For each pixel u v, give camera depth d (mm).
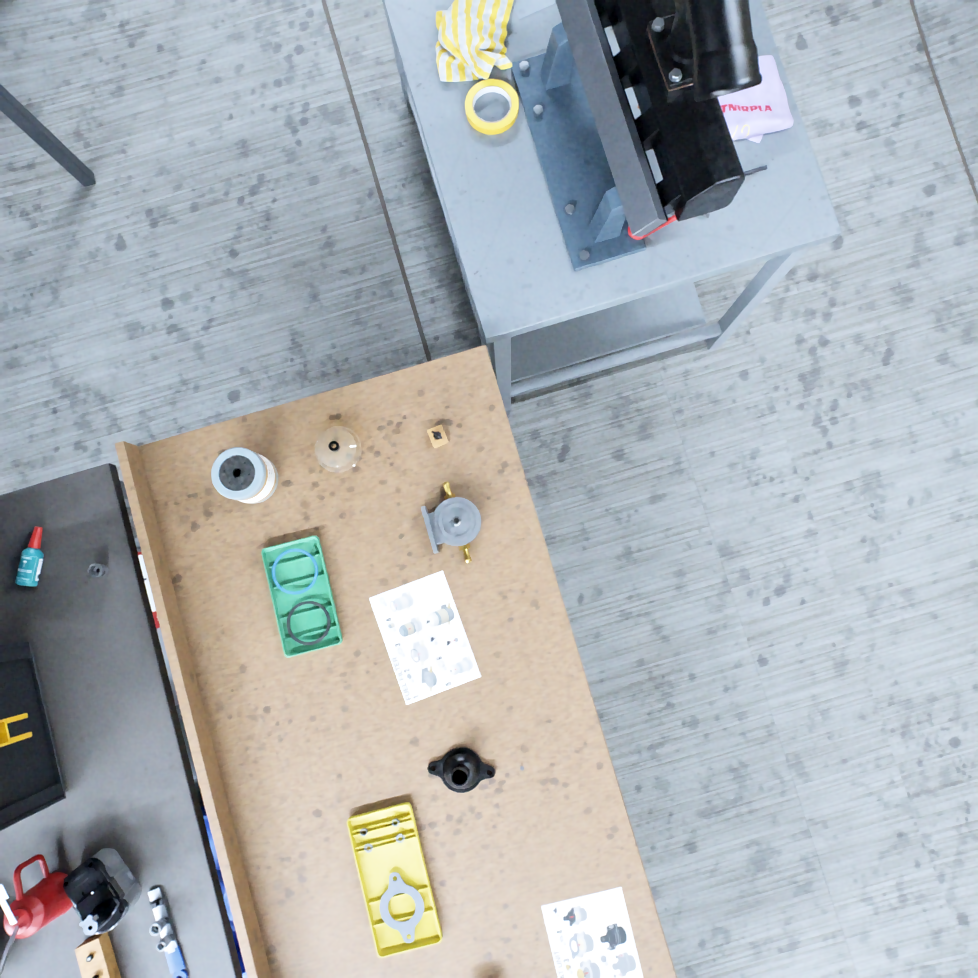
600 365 2292
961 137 2509
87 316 2522
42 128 2286
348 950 1452
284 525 1533
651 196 1432
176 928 1463
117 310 2522
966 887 2288
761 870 2305
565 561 2408
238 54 2598
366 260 2518
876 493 2405
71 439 2484
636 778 2340
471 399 1548
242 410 2479
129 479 1488
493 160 1648
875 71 2538
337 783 1482
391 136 2557
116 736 1501
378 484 1536
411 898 1454
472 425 1543
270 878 1468
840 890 2294
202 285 2523
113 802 1489
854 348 2451
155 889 1465
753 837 2315
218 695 1504
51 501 1549
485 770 1469
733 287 2480
